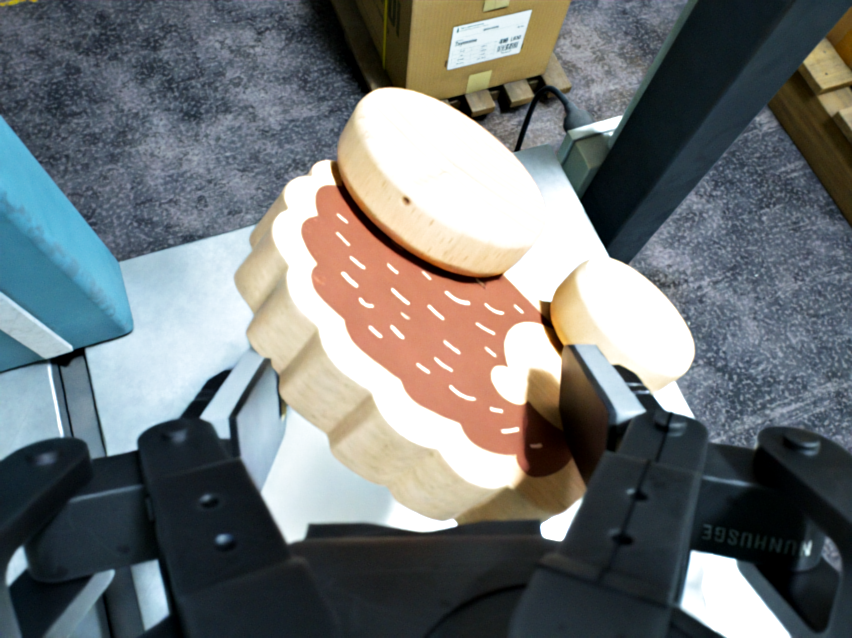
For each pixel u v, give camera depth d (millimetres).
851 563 80
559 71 1314
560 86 1300
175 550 69
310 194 154
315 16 1377
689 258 1234
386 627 66
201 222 1171
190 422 104
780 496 96
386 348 133
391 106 167
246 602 58
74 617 96
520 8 1108
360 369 125
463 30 1103
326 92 1305
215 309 375
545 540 79
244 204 1193
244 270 145
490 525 84
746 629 335
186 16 1346
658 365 157
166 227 1162
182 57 1306
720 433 1108
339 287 138
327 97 1300
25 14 1311
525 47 1207
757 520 98
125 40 1309
